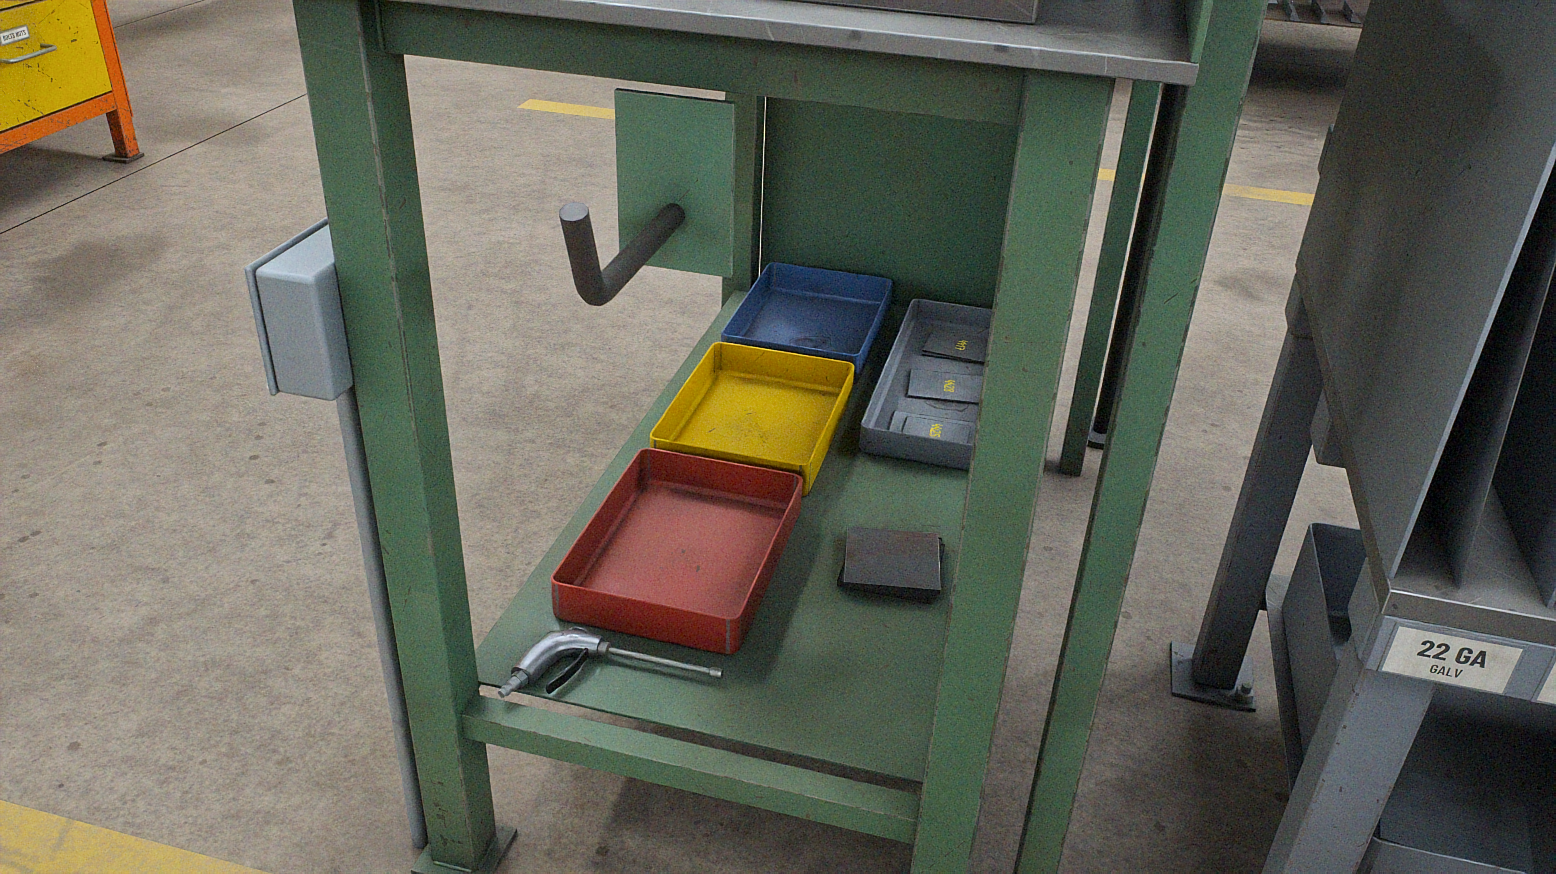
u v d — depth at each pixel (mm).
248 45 3895
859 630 1250
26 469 1823
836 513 1426
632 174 799
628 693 1159
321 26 803
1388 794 886
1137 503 870
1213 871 1280
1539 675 787
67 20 2697
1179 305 789
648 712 1139
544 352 2205
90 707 1415
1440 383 757
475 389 2081
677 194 798
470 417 2002
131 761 1349
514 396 2066
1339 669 893
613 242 2649
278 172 2932
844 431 1585
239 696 1440
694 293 2444
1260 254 2739
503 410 2025
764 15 693
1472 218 751
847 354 1663
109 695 1433
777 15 694
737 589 1293
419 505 998
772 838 1294
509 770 1360
